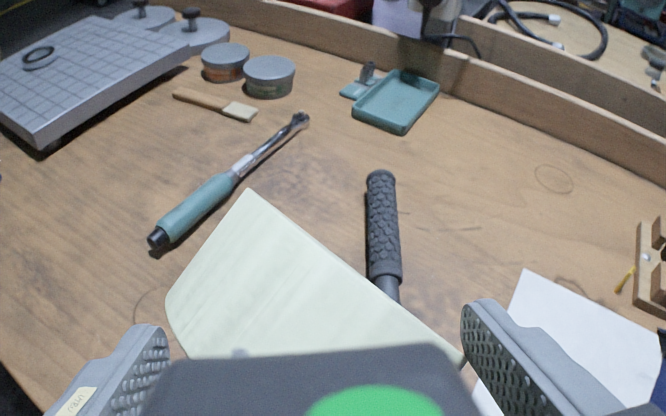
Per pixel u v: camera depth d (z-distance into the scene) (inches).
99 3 127.05
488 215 19.97
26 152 21.24
